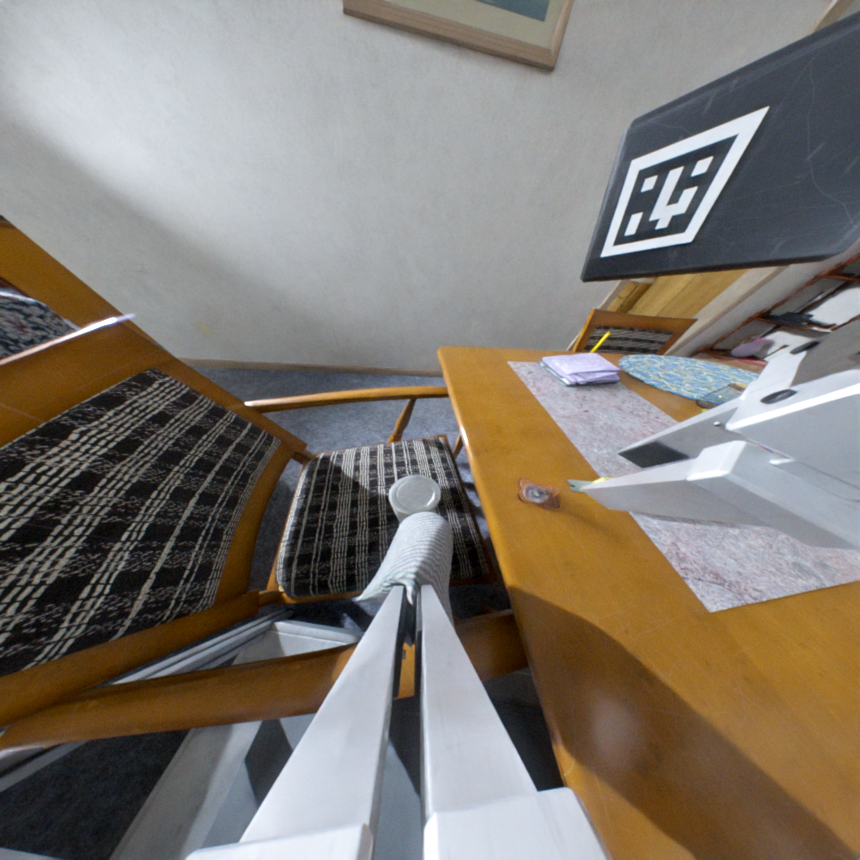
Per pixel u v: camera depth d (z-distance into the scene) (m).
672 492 0.084
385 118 0.720
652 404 0.485
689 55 0.659
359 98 0.685
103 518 0.221
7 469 0.186
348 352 1.537
